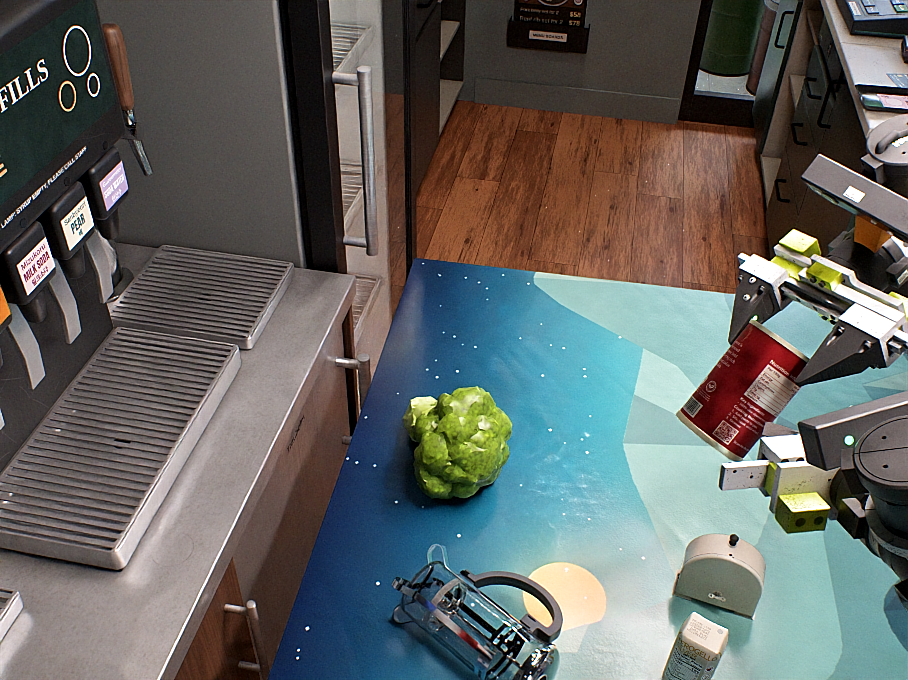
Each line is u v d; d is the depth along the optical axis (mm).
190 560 1086
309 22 1281
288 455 1380
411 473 1189
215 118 1413
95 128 1050
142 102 1421
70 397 1234
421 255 3158
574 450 1227
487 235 3265
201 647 1104
